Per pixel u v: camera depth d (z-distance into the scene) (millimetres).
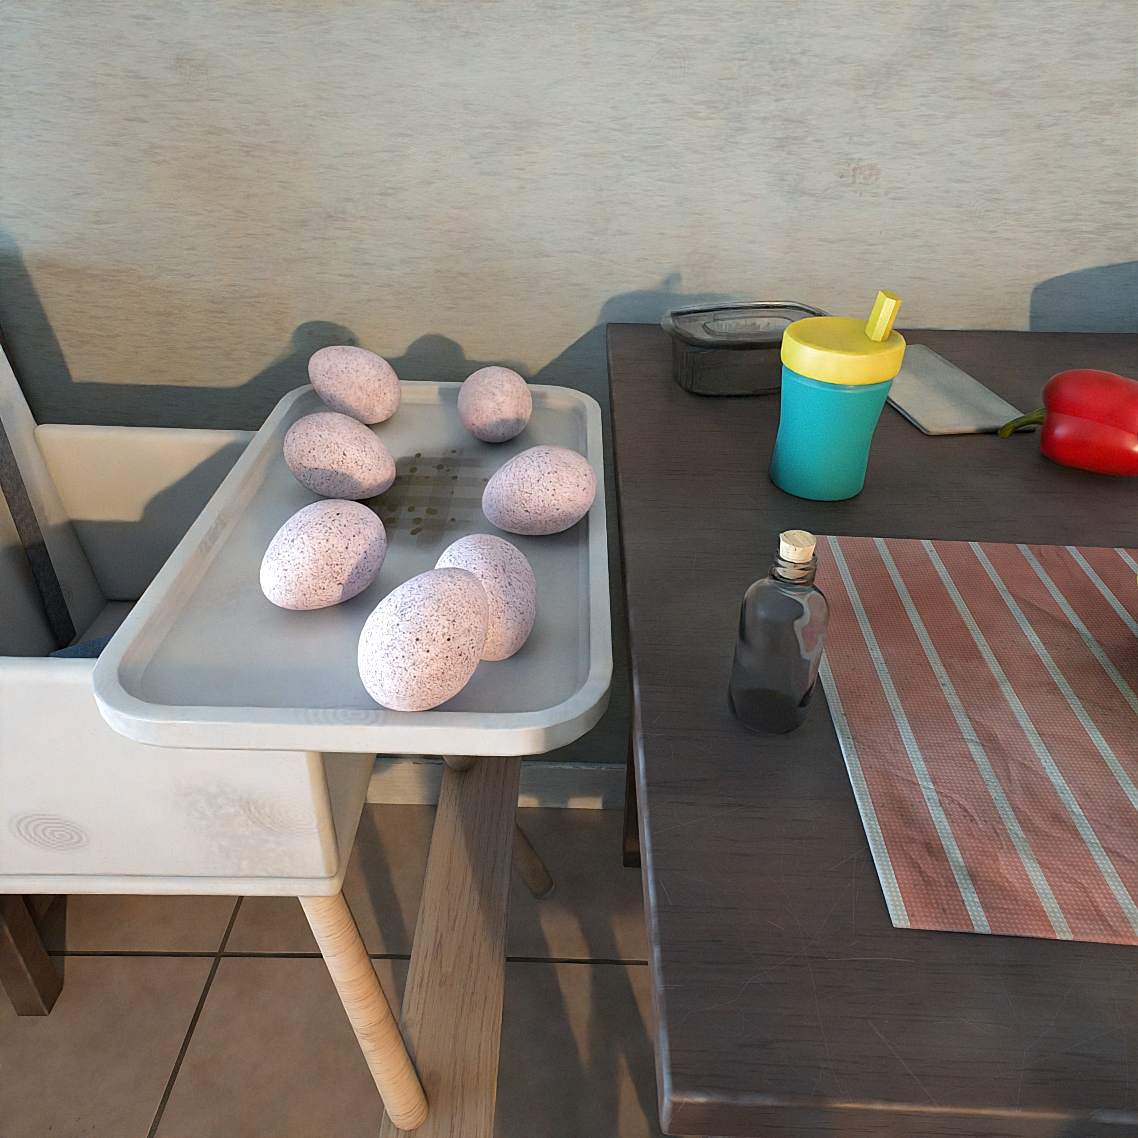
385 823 1337
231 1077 1036
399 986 1127
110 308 970
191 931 1186
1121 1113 300
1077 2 814
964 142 873
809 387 594
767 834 388
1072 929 352
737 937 347
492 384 698
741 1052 311
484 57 838
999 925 352
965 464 689
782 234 920
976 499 643
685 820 393
